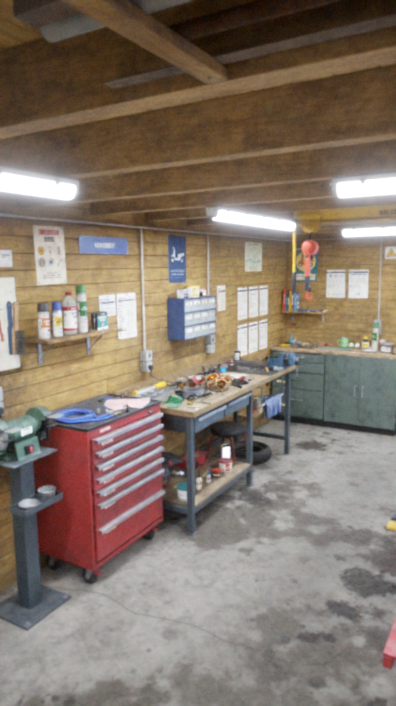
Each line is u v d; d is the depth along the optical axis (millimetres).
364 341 5922
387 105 1406
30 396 3156
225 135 1647
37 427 2855
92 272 3543
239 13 799
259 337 5947
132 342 3969
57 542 3145
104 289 3656
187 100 1100
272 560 3351
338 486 4450
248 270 5595
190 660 2511
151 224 4072
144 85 1079
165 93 1058
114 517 3130
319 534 3665
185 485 3801
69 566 3315
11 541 3107
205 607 2899
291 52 923
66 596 2989
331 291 6303
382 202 3135
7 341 2924
